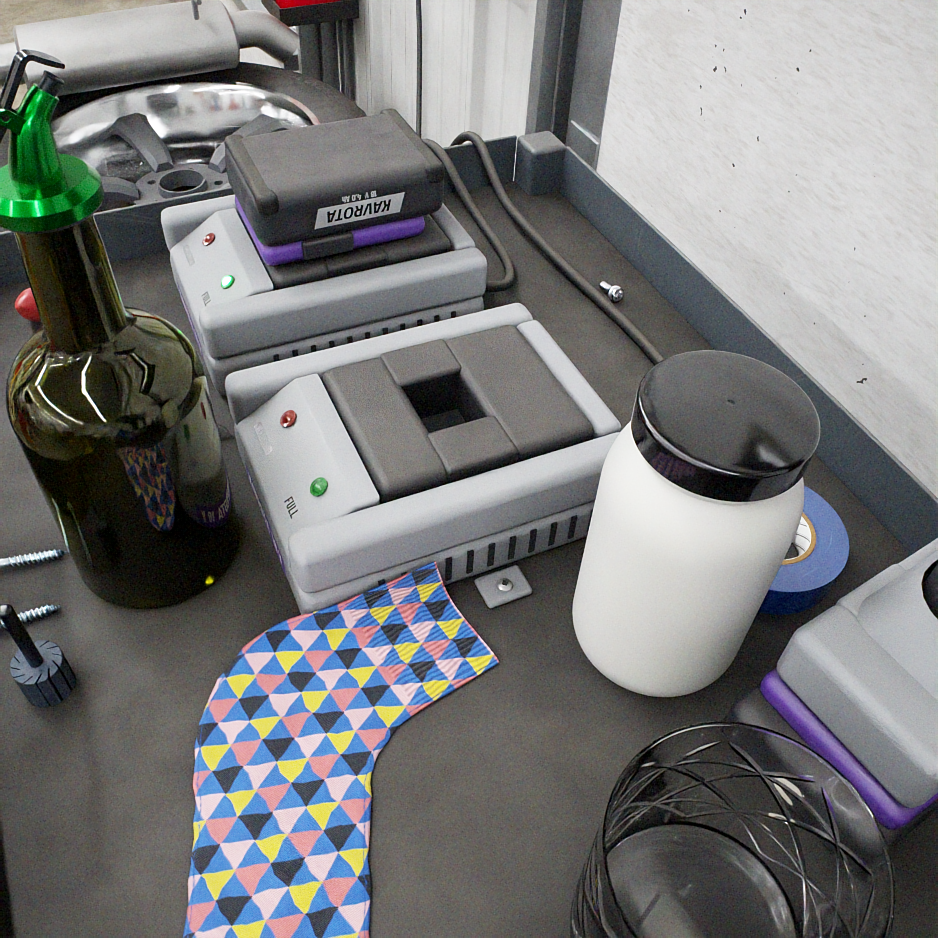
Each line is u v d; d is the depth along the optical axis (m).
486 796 0.361
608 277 0.614
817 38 0.658
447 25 1.430
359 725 0.377
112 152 1.572
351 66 1.941
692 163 0.840
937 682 0.309
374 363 0.448
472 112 1.403
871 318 0.690
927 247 0.622
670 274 0.588
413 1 1.480
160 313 0.568
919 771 0.296
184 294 0.532
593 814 0.357
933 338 0.640
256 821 0.347
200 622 0.412
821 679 0.323
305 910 0.325
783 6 0.679
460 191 0.635
